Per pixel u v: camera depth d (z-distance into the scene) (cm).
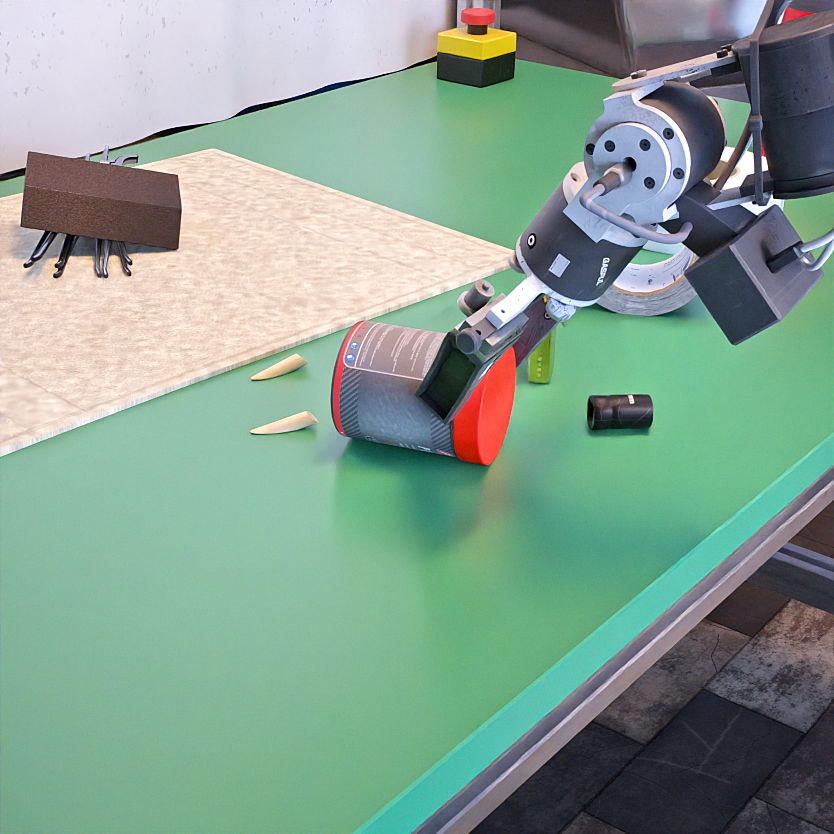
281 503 84.7
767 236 74.5
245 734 66.1
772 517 89.5
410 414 86.5
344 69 173.4
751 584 216.8
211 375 99.7
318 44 168.4
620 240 76.6
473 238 124.7
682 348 105.8
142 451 90.0
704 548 82.1
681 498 86.2
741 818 171.9
